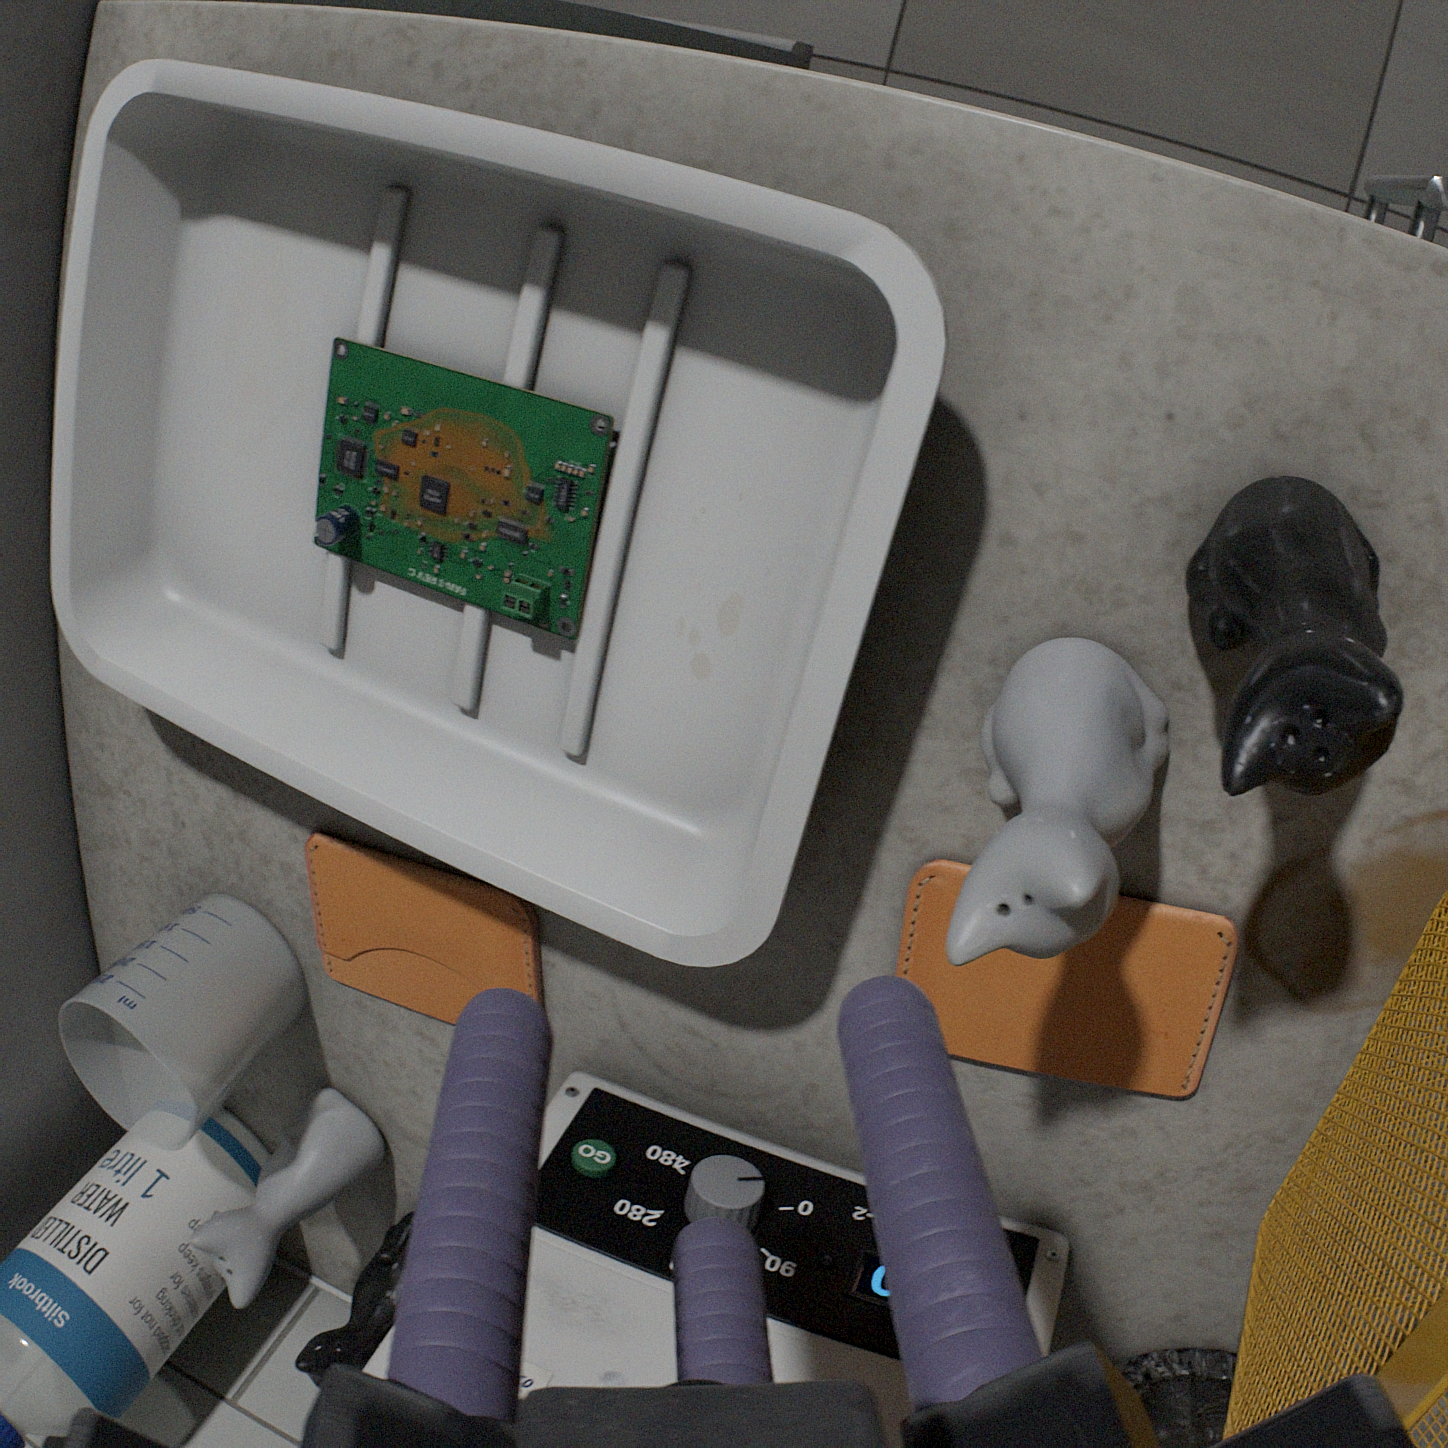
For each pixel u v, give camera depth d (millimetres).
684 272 332
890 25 1136
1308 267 304
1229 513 312
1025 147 309
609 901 364
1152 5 1079
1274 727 237
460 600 388
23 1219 463
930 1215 154
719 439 351
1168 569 339
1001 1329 135
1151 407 326
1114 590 345
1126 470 333
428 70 334
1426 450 313
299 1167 456
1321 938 367
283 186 353
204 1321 511
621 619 377
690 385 347
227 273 367
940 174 316
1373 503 321
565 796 393
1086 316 321
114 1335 395
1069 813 281
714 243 331
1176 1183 411
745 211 285
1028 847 263
